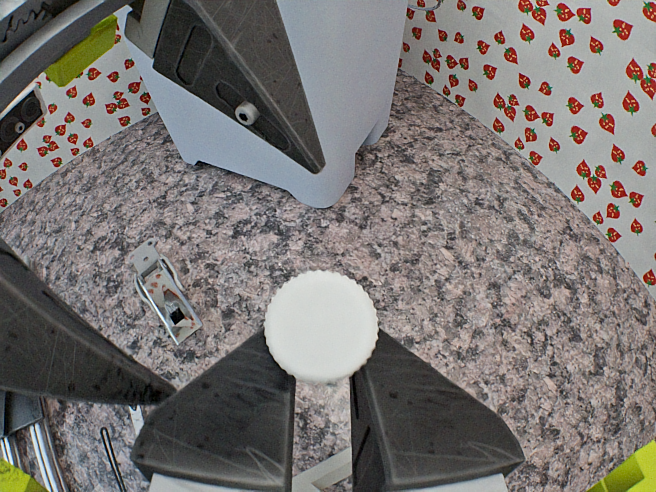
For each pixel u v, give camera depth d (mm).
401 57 540
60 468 206
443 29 417
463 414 55
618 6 167
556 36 266
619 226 307
